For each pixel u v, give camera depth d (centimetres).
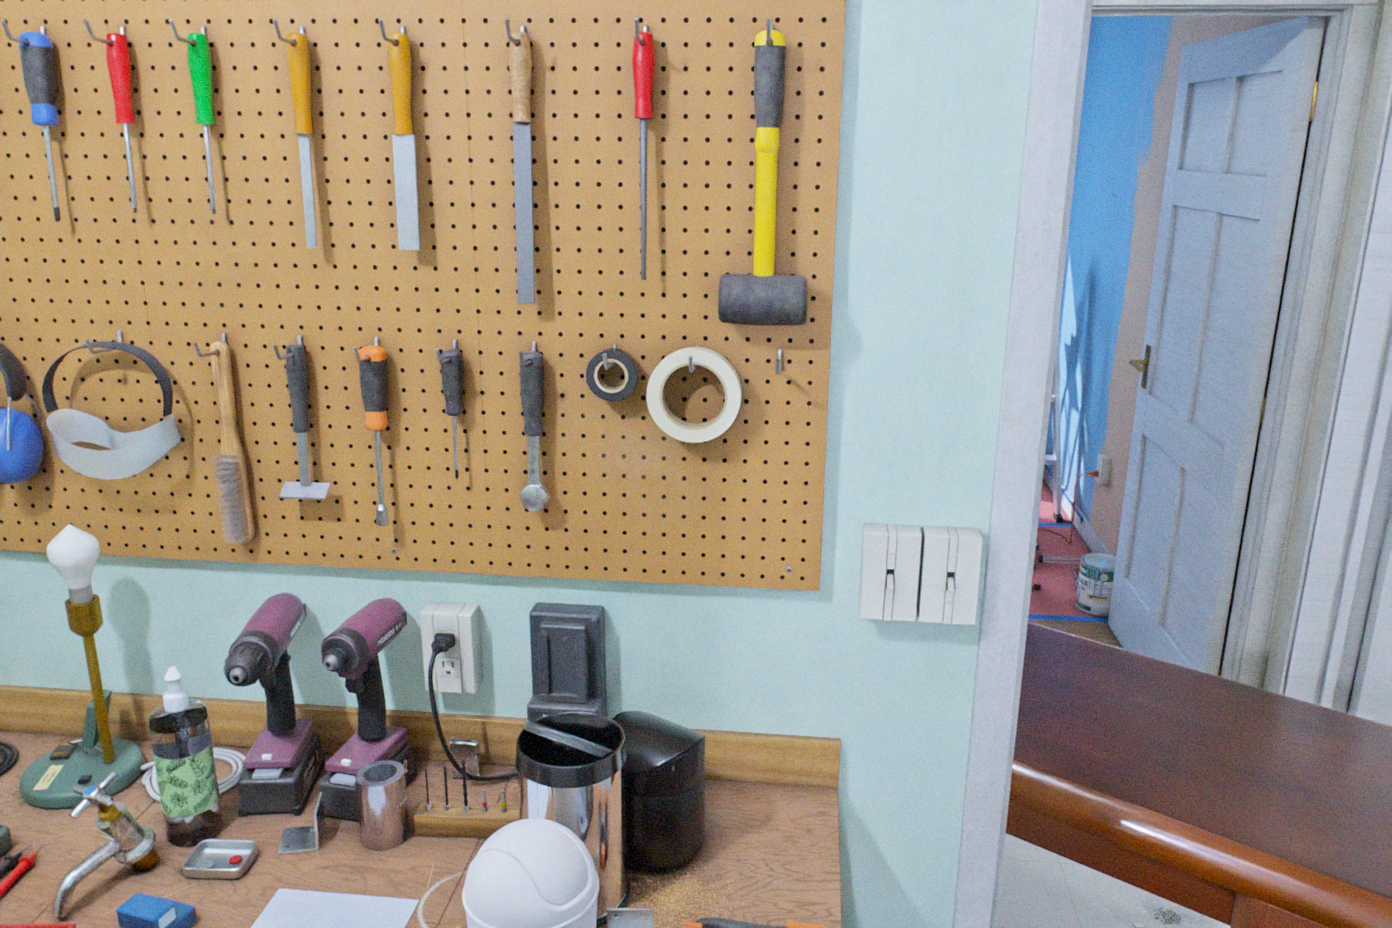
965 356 129.8
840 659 142.9
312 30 124.9
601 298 130.3
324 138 128.3
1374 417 264.1
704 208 125.9
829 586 140.1
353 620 137.2
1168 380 354.5
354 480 140.7
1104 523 466.6
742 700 146.2
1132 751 183.9
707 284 128.4
